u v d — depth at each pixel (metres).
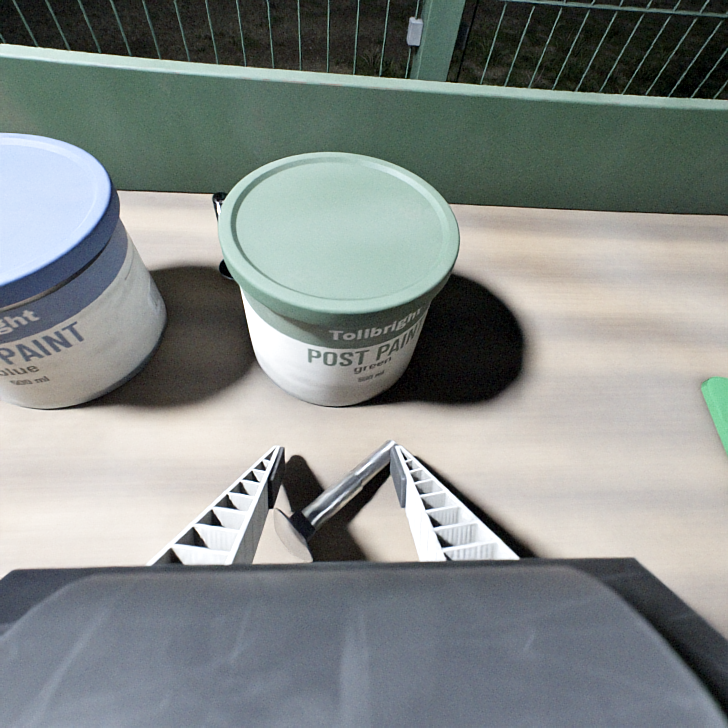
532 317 0.245
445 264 0.147
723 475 0.197
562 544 0.172
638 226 0.310
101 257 0.154
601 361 0.231
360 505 0.174
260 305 0.151
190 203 0.278
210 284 0.238
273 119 0.243
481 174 0.283
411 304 0.138
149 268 0.241
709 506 0.187
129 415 0.188
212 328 0.220
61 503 0.164
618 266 0.280
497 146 0.266
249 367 0.208
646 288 0.270
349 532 0.167
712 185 0.302
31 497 0.164
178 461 0.178
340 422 0.195
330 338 0.149
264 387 0.202
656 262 0.287
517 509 0.179
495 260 0.272
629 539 0.175
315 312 0.131
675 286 0.274
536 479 0.187
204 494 0.171
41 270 0.130
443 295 0.249
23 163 0.161
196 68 0.223
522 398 0.212
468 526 0.114
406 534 0.169
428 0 0.634
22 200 0.149
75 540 0.157
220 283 0.239
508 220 0.299
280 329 0.154
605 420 0.209
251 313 0.166
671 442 0.205
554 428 0.203
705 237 0.309
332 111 0.241
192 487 0.172
